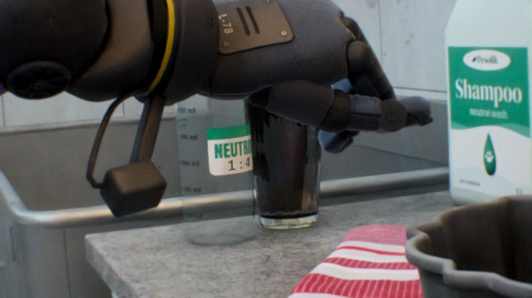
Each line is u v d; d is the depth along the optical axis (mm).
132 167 447
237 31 494
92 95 458
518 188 935
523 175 926
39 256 1100
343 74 504
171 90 475
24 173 2303
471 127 1002
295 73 495
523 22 905
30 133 2299
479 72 979
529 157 914
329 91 504
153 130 466
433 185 1260
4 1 421
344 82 554
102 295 1128
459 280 405
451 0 1346
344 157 1709
